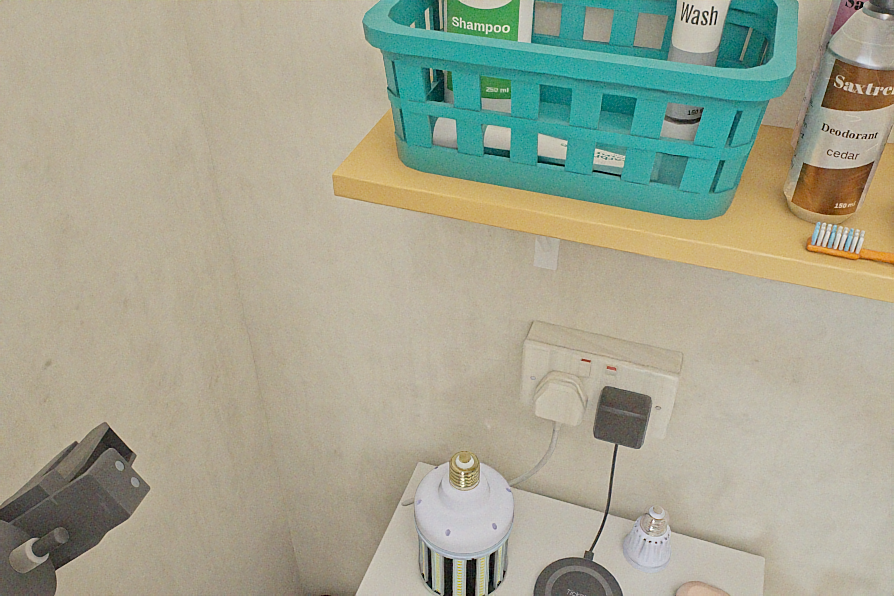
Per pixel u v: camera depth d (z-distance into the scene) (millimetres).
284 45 703
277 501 1143
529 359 780
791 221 504
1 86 554
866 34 431
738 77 432
